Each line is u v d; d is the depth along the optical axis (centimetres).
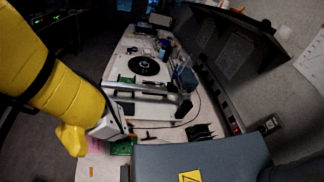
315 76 15.9
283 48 21.6
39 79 6.9
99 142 34.7
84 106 12.5
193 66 93.3
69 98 10.6
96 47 241.1
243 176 14.3
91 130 16.0
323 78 13.2
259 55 39.4
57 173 71.1
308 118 17.9
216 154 16.7
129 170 20.8
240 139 20.3
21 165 56.1
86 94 12.9
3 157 47.6
